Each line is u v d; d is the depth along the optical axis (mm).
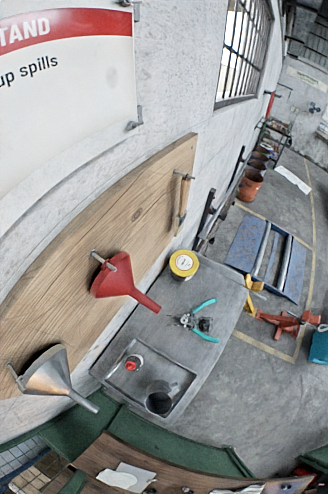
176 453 566
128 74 112
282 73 2137
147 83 161
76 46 55
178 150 306
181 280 742
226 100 491
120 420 756
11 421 155
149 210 337
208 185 802
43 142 95
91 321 341
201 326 664
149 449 538
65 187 162
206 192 841
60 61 57
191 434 865
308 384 991
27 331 165
